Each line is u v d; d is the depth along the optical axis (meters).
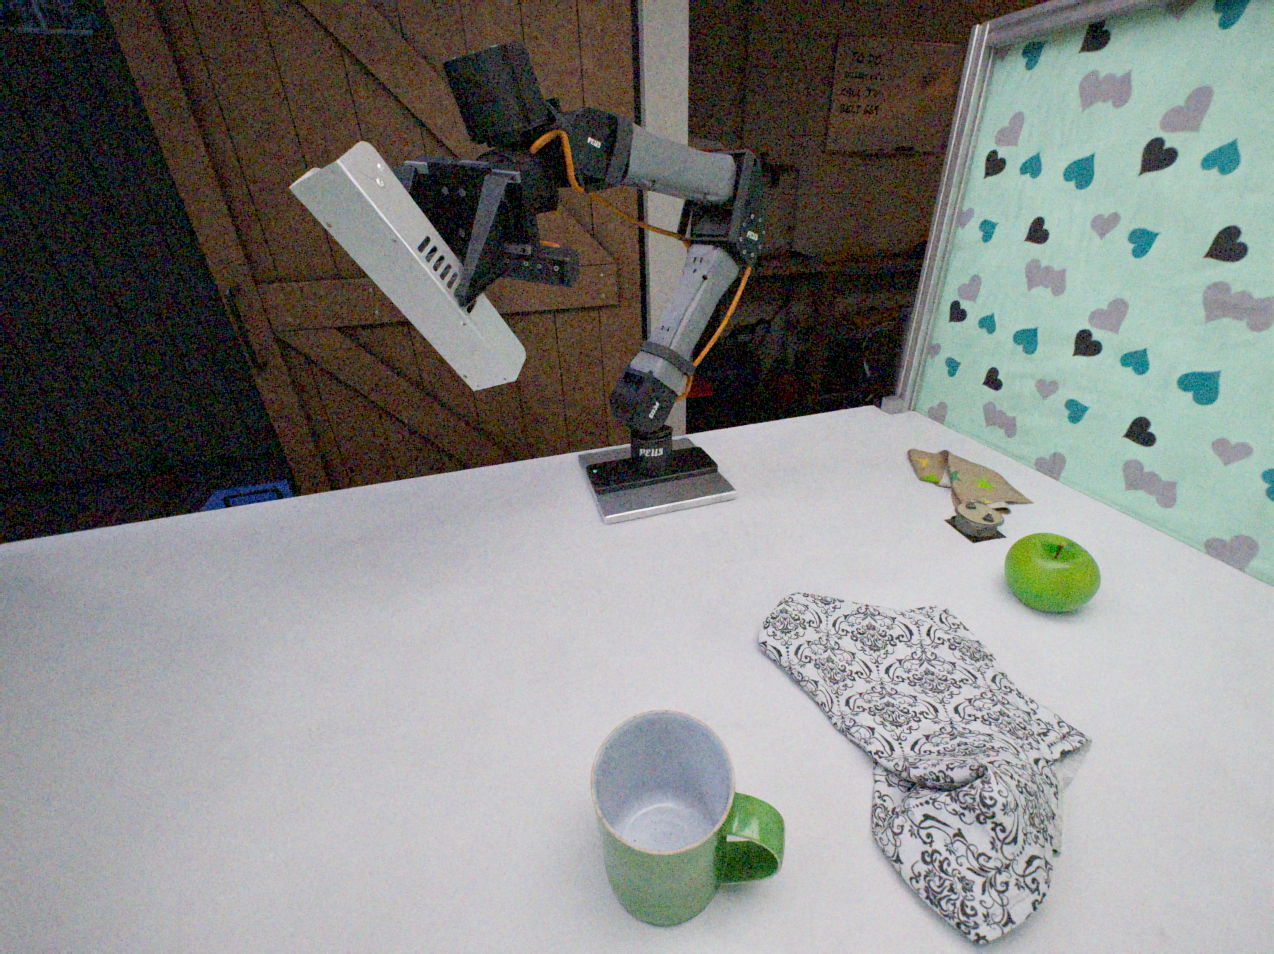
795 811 0.360
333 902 0.317
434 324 0.405
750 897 0.316
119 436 2.519
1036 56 0.683
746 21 2.452
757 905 0.313
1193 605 0.527
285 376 1.176
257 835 0.351
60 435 2.442
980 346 0.837
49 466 2.485
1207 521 0.594
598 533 0.657
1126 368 0.646
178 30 0.898
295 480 1.325
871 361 3.663
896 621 0.491
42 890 0.323
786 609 0.495
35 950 0.297
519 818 0.359
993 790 0.295
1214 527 0.589
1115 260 0.638
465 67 0.416
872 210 3.143
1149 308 0.613
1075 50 0.640
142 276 2.284
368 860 0.337
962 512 0.641
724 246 0.672
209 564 0.614
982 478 0.734
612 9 1.069
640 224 0.656
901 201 3.178
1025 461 0.796
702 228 0.692
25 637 0.514
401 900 0.318
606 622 0.521
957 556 0.604
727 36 2.491
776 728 0.416
